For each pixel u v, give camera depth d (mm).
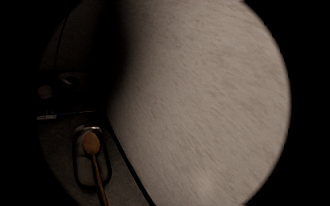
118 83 354
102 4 342
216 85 147
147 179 295
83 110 419
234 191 138
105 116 480
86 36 380
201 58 157
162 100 222
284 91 95
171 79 200
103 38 412
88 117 405
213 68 147
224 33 131
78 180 241
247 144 126
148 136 268
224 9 125
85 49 406
